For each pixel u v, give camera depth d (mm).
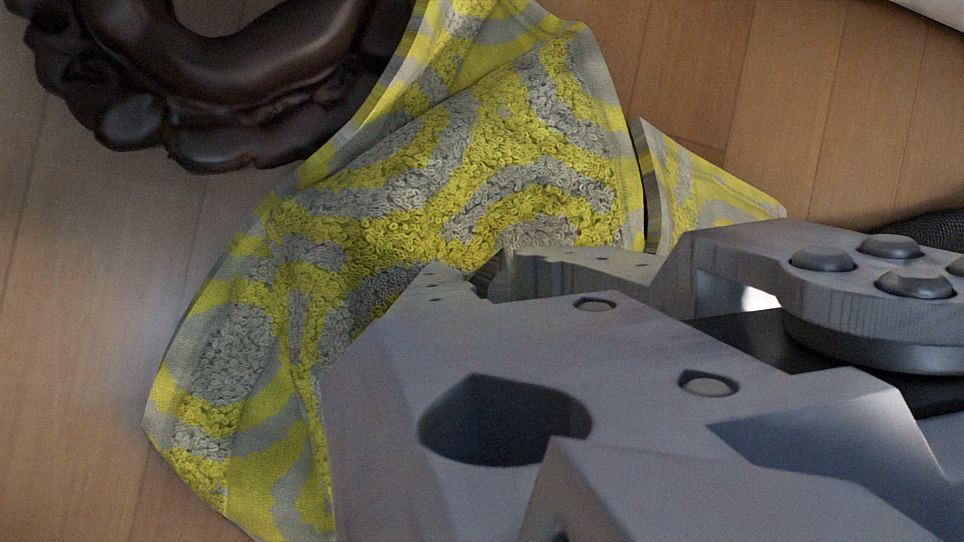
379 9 180
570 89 179
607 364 56
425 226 167
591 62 184
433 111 179
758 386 51
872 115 263
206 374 184
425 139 171
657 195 187
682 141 236
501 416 55
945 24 254
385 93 175
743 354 57
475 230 171
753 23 244
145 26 157
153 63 158
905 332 59
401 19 182
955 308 57
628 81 228
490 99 177
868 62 261
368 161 171
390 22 181
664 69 233
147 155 183
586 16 222
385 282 166
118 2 153
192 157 168
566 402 51
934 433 53
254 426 186
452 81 199
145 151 182
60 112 176
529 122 175
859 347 62
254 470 180
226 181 189
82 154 178
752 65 244
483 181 170
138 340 184
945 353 59
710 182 219
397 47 177
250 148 172
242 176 191
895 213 269
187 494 190
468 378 55
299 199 170
